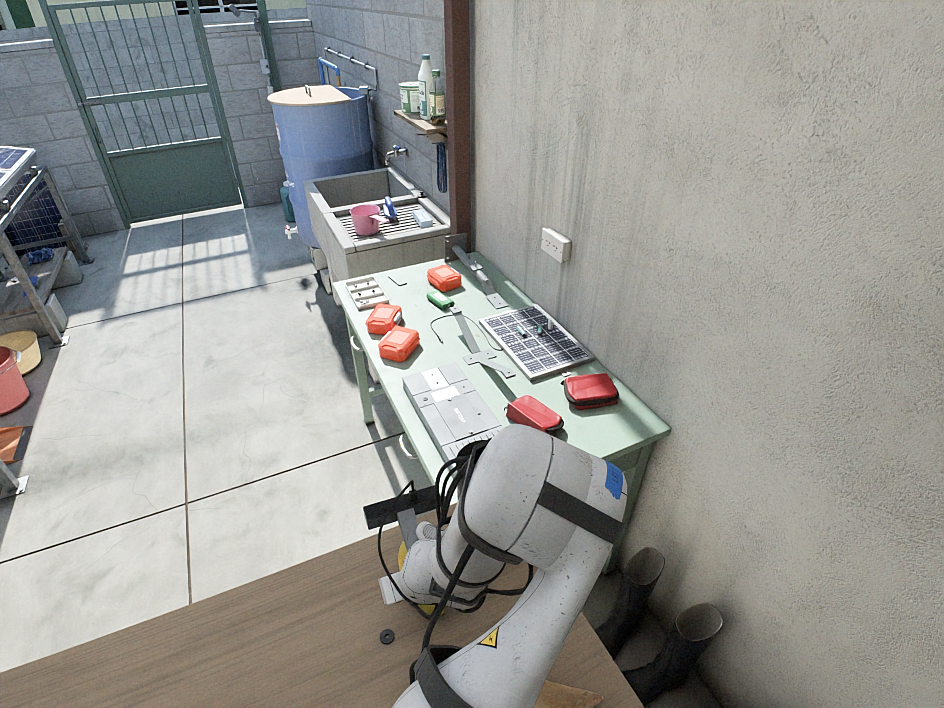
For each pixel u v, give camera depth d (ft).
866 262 2.652
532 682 1.072
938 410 2.498
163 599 5.648
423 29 7.085
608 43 3.953
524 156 5.548
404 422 4.540
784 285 3.140
